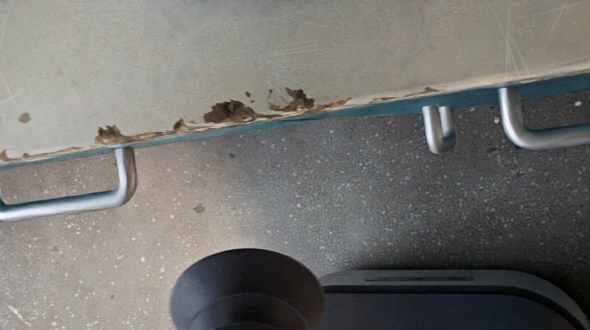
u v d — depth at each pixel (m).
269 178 1.256
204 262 0.126
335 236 1.234
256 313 0.121
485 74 0.321
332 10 0.336
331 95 0.339
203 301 0.127
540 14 0.314
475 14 0.321
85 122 0.372
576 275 1.141
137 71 0.363
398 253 1.209
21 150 0.383
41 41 0.375
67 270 1.368
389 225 1.209
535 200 1.148
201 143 1.283
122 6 0.363
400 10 0.329
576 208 1.134
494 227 1.167
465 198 1.175
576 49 0.311
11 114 0.383
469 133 1.167
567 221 1.138
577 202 1.133
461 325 0.952
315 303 0.131
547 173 1.141
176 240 1.308
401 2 0.328
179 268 1.310
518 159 1.150
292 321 0.124
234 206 1.276
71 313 1.372
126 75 0.365
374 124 1.204
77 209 0.520
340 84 0.338
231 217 1.278
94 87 0.370
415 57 0.328
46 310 1.385
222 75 0.352
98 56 0.368
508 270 1.105
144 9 0.360
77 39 0.370
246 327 0.117
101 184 1.338
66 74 0.373
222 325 0.121
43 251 1.378
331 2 0.336
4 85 0.383
